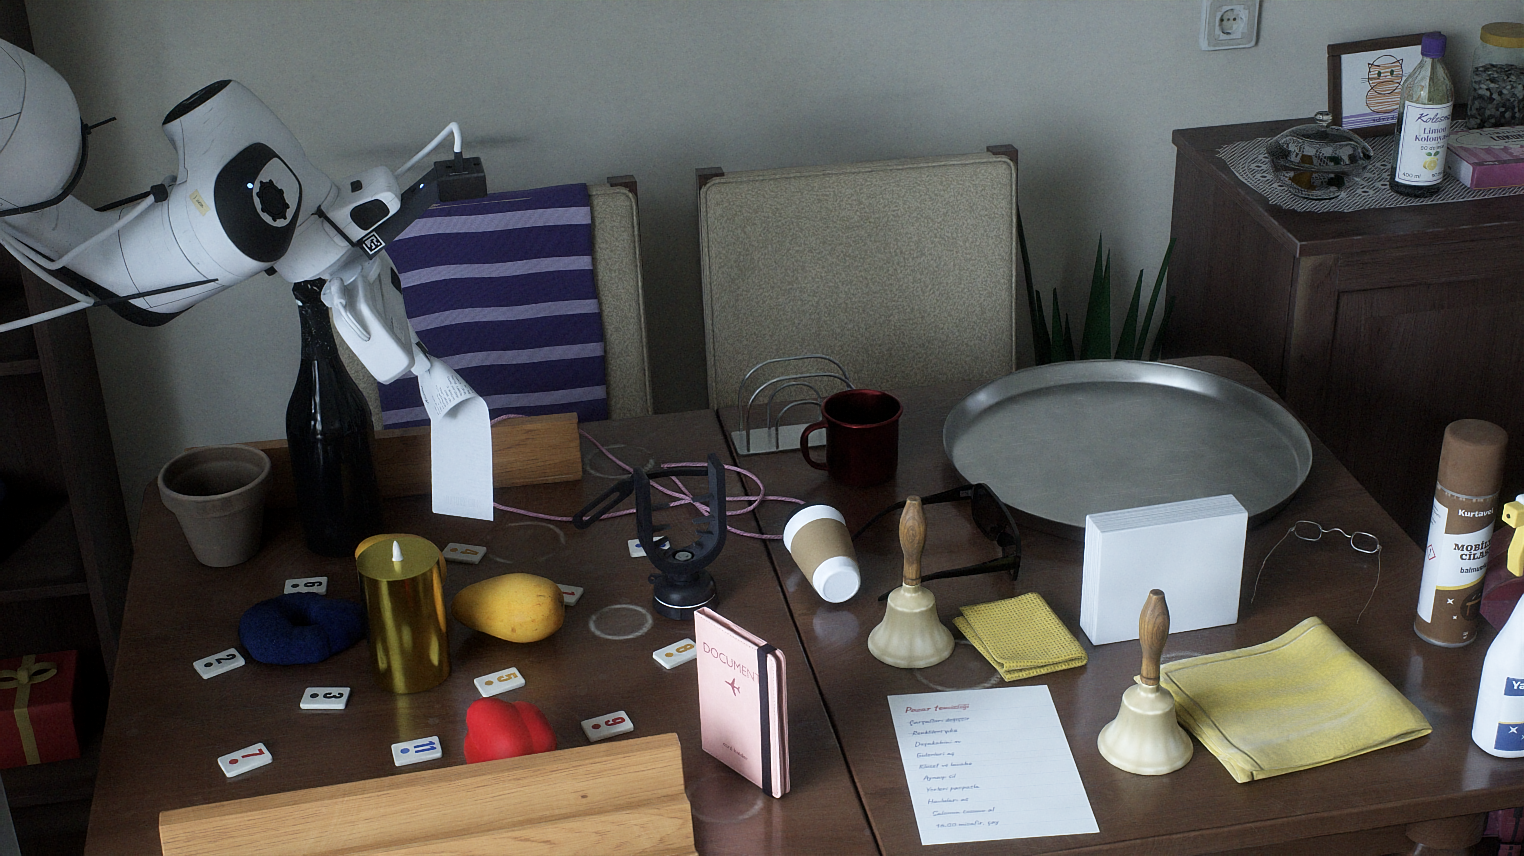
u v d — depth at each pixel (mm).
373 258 1805
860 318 2683
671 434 2309
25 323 1620
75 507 2642
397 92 2757
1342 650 1850
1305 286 2649
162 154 2737
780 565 2052
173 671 1911
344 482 2040
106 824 1712
